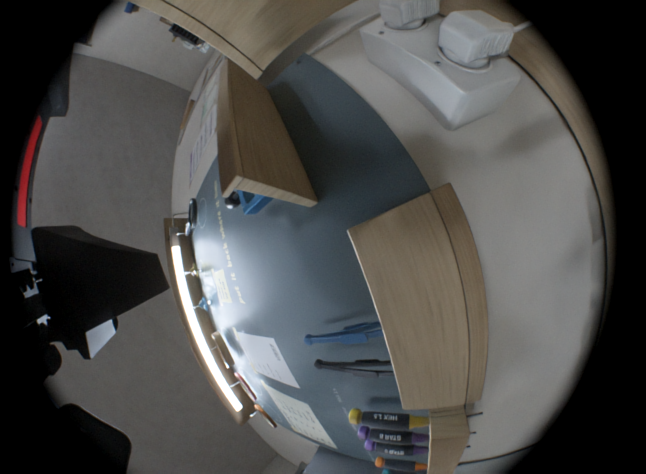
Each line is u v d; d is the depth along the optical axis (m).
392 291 0.051
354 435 0.102
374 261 0.055
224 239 0.220
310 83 0.113
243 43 0.095
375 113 0.085
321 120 0.111
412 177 0.078
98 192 0.373
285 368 0.162
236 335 0.237
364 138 0.093
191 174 0.436
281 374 0.170
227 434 0.426
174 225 0.350
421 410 0.064
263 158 0.072
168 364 0.485
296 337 0.144
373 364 0.078
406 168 0.080
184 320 0.280
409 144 0.089
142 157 0.709
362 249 0.058
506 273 0.051
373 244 0.055
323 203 0.116
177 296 0.292
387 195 0.089
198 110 0.520
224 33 0.069
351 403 0.107
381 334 0.068
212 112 0.341
